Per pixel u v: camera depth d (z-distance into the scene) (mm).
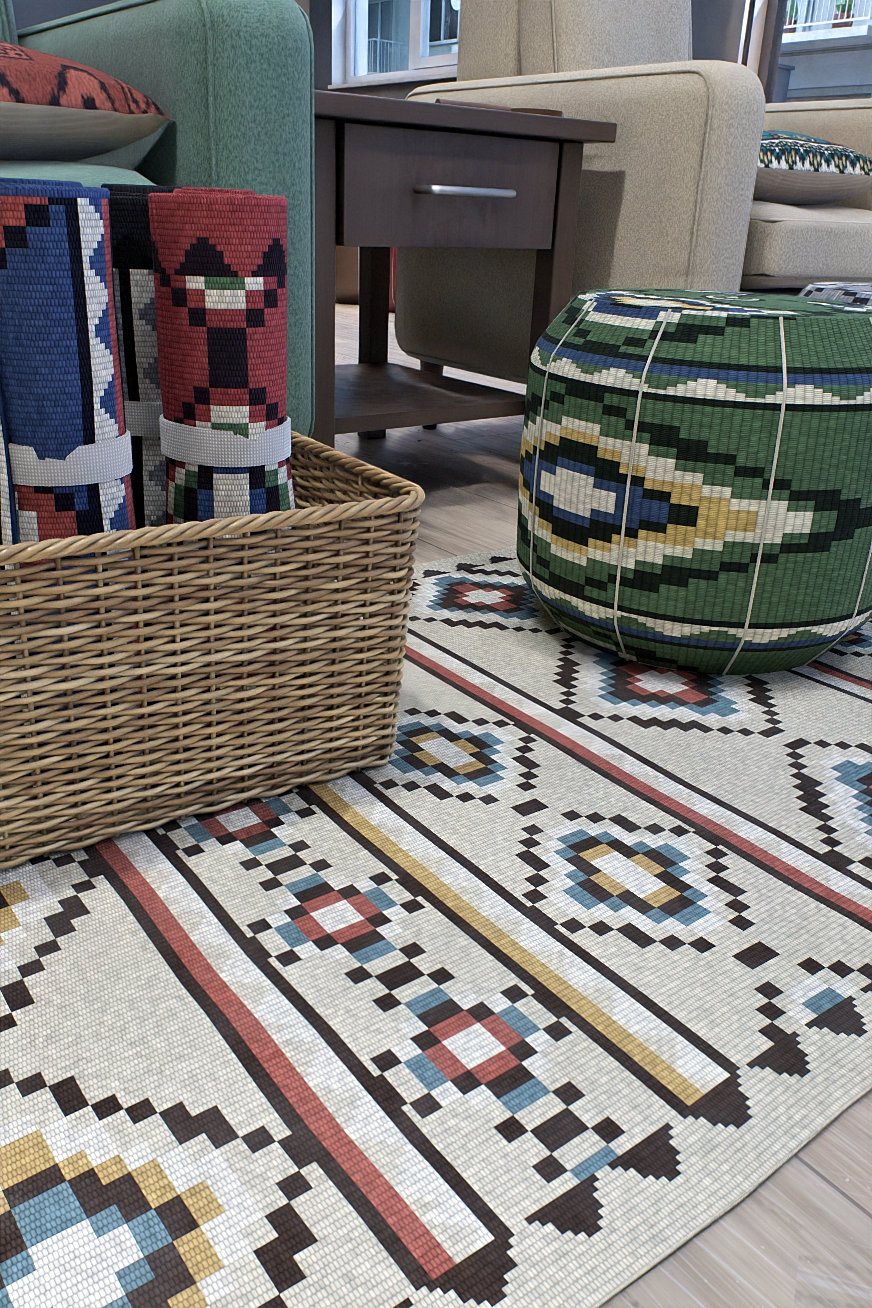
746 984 608
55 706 651
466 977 604
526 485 1058
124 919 639
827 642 1001
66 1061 534
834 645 1035
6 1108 505
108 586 636
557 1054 552
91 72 988
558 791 801
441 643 1059
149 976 594
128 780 701
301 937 631
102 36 1120
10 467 653
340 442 1929
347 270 4335
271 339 701
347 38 6244
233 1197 466
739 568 930
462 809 772
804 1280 445
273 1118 506
